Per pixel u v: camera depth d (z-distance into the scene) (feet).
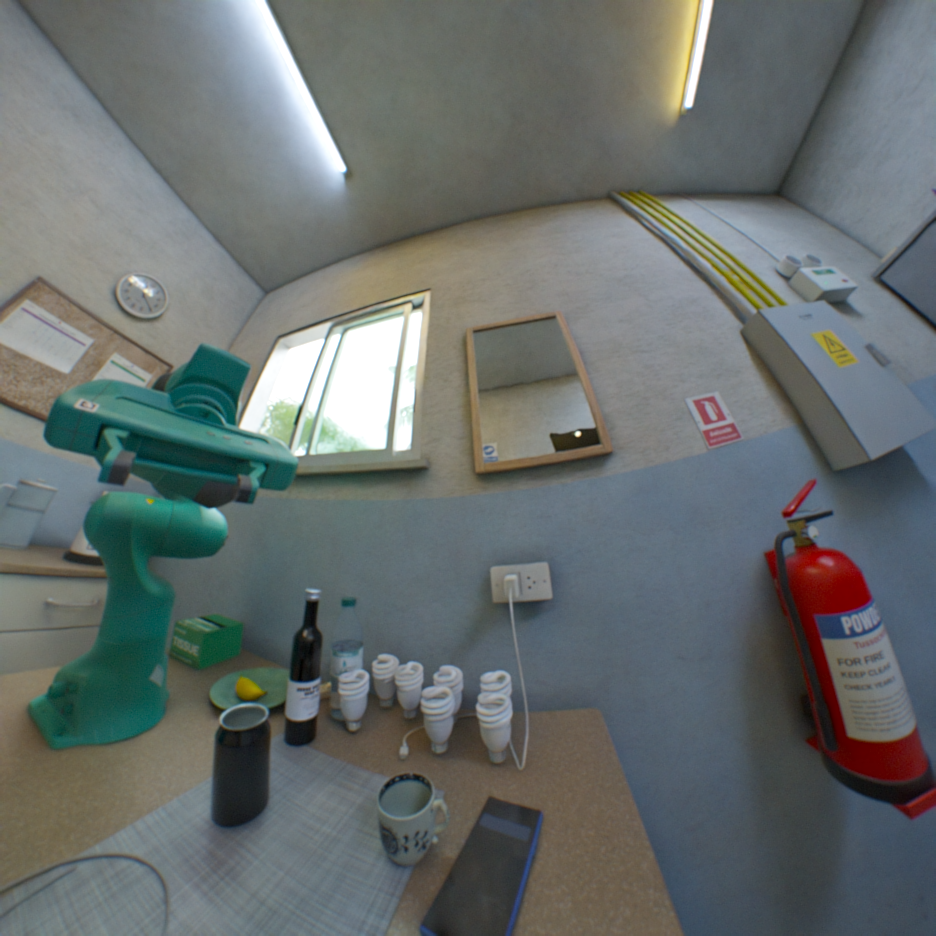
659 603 1.157
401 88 2.673
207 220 3.698
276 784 0.379
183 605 1.610
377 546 1.773
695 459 1.582
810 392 1.336
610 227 3.598
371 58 2.264
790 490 1.214
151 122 1.988
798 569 0.765
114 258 2.195
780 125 2.446
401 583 1.583
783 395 1.584
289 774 0.437
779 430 1.458
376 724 0.830
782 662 0.697
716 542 1.240
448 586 1.523
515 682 1.089
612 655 1.061
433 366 2.695
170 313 3.188
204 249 3.833
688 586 1.156
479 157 3.692
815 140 2.288
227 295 4.442
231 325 4.531
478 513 1.783
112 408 0.336
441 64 2.446
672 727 0.718
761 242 2.733
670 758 0.616
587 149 3.527
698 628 0.997
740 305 2.088
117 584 0.599
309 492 2.161
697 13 1.532
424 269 3.940
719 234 3.017
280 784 0.384
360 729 0.777
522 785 0.484
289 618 1.503
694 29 1.713
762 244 2.703
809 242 2.517
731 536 1.224
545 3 1.778
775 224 2.933
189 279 3.546
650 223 3.300
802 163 2.722
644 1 1.579
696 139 3.079
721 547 1.212
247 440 0.658
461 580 1.533
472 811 0.389
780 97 2.080
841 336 1.352
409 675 1.089
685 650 0.951
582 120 3.121
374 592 1.569
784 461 1.331
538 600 1.362
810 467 1.227
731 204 3.516
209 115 2.279
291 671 0.809
